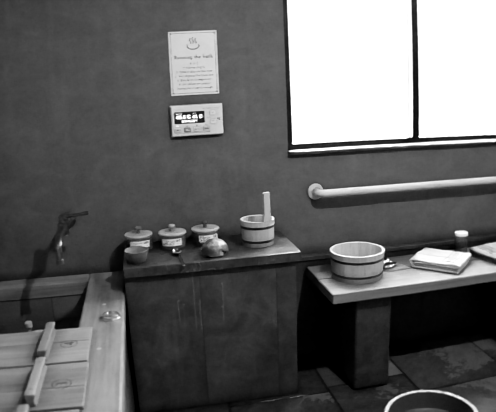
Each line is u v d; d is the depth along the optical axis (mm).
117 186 2359
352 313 2296
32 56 2183
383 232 2644
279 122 2440
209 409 2252
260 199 2493
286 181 2500
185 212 2439
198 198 2437
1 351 1606
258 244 2275
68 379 1442
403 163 2594
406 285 2244
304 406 2244
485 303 2801
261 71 2380
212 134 2390
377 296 2226
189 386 2248
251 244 2281
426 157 2611
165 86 2315
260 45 2357
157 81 2304
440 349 2650
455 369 2447
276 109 2426
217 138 2402
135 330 2156
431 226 2690
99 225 2376
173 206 2423
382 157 2567
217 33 2312
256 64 2370
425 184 2558
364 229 2621
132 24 2237
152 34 2261
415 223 2668
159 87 2311
